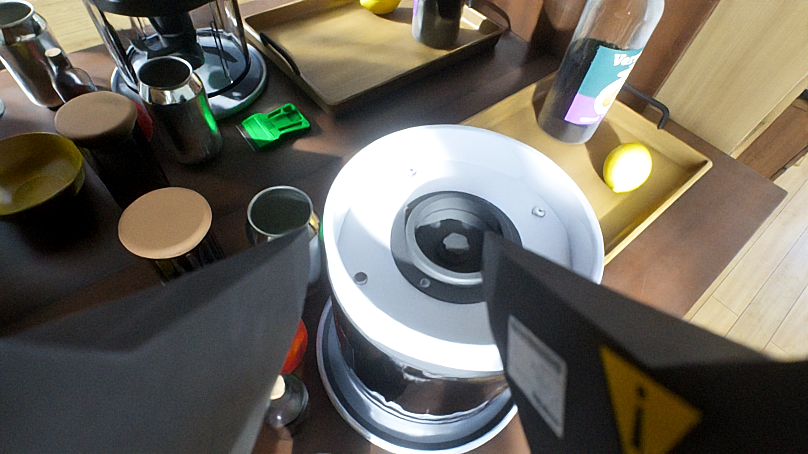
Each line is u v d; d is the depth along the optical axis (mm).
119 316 51
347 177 279
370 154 293
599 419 53
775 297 1587
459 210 303
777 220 1813
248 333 68
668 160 607
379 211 297
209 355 57
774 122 1464
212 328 57
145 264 453
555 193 303
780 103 1354
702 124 689
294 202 410
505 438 384
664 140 609
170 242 328
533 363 70
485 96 667
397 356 244
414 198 307
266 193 381
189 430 54
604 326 52
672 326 53
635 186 537
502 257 82
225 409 63
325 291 453
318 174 546
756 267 1660
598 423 53
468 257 287
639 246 522
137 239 327
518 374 76
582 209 279
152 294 58
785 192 599
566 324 59
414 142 313
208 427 59
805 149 1452
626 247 520
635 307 58
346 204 283
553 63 735
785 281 1633
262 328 73
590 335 54
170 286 61
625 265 504
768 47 579
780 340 1486
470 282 259
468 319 256
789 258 1699
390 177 317
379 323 223
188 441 54
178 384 51
